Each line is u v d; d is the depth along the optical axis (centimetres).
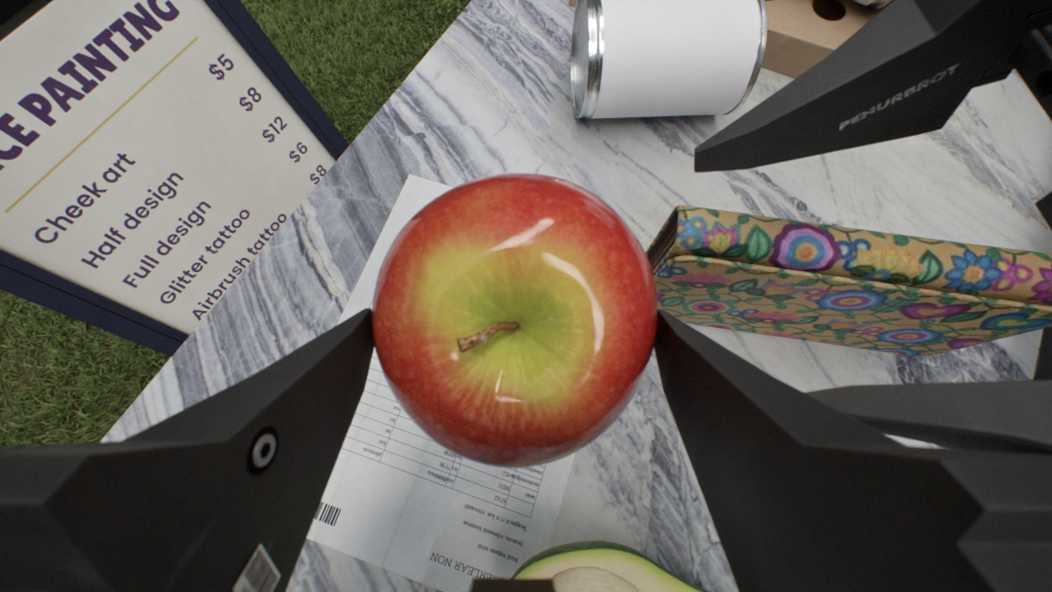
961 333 24.5
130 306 68.7
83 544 5.1
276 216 82.7
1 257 54.9
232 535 7.5
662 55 28.8
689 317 28.5
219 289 79.0
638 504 26.5
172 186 67.5
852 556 6.4
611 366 10.2
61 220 58.7
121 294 67.1
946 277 20.7
